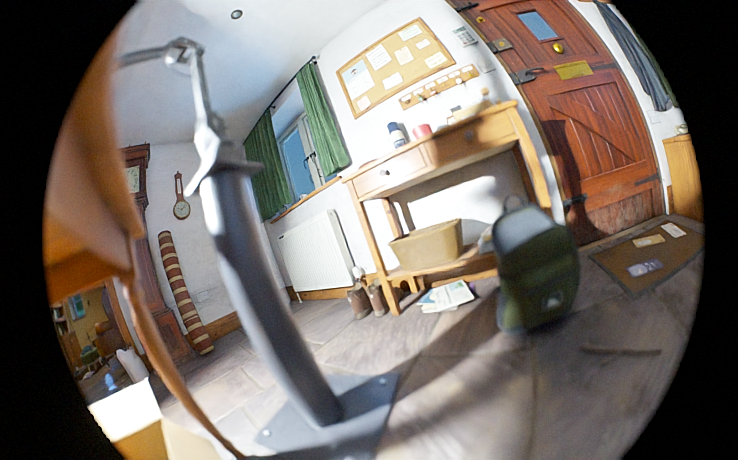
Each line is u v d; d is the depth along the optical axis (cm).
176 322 106.2
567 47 44.7
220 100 134.5
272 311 42.4
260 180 203.7
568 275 42.1
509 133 61.6
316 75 136.5
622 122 40.2
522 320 49.2
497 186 98.1
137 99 56.7
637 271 30.5
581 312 42.6
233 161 39.6
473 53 80.0
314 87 136.0
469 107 83.0
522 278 49.1
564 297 42.6
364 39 111.0
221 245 38.8
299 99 175.7
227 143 43.3
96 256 15.1
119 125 56.9
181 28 37.6
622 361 15.6
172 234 136.8
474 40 74.2
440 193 117.1
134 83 41.9
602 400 12.9
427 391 49.5
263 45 100.5
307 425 43.6
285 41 107.1
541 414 22.8
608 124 47.7
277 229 216.6
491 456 19.9
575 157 70.3
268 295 42.7
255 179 211.2
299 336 47.0
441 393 46.5
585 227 73.6
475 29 72.4
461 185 109.2
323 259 167.3
